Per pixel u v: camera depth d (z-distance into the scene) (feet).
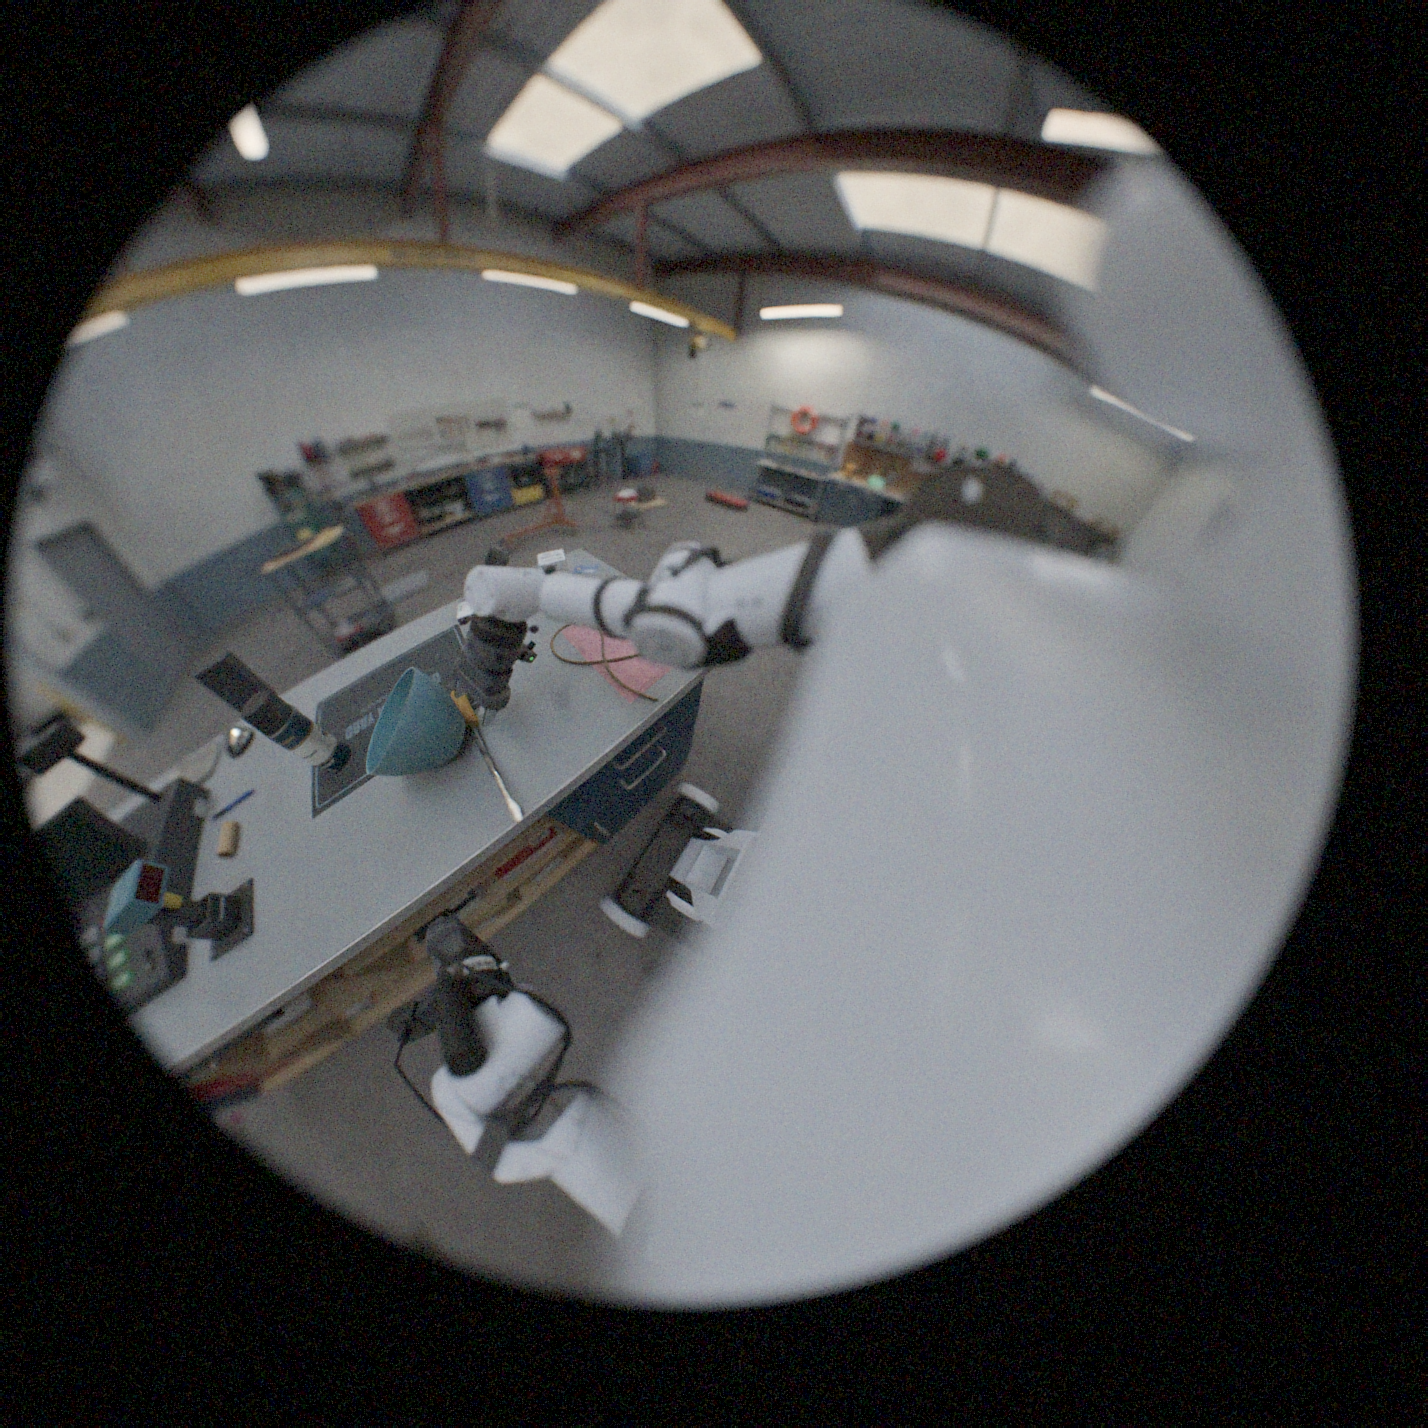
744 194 4.728
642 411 18.612
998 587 0.177
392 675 1.626
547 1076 0.274
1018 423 6.312
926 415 8.857
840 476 12.225
